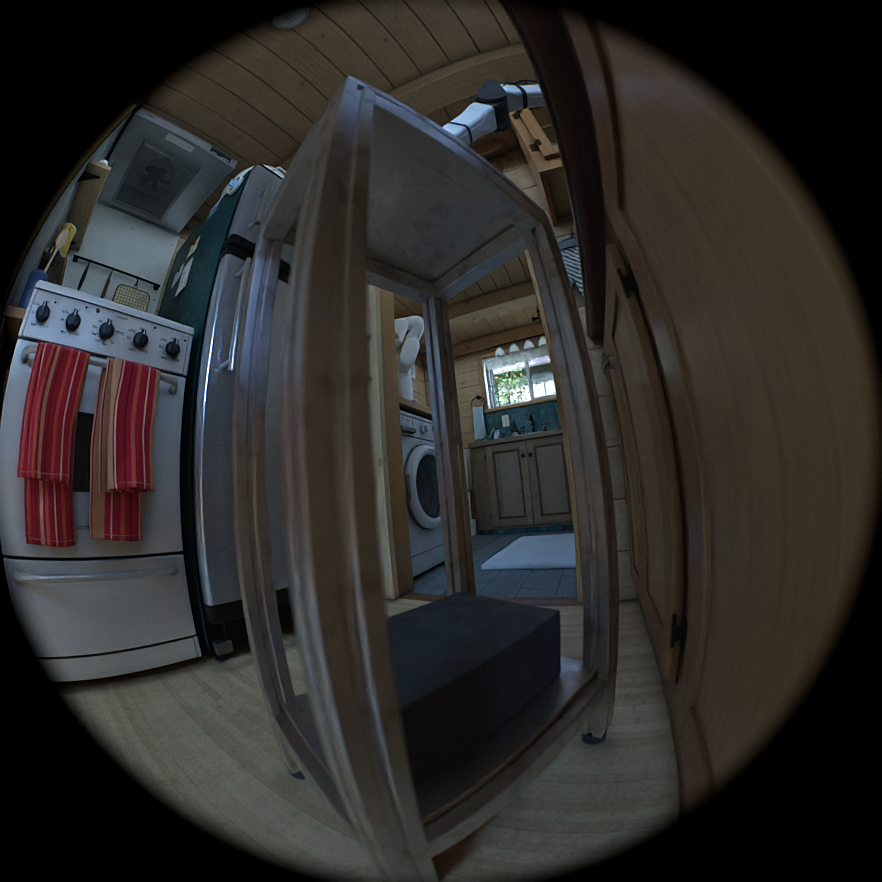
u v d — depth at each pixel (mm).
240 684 530
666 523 388
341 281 177
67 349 370
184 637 579
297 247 185
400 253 546
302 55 578
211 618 601
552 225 1081
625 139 185
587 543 381
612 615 352
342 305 173
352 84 209
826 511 70
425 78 764
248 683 541
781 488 114
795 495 99
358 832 119
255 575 342
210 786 207
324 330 159
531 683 315
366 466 163
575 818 183
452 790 180
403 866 98
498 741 246
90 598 385
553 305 434
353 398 164
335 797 172
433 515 1689
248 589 326
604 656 340
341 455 162
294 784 267
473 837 184
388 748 132
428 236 507
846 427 56
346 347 167
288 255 459
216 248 819
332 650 130
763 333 113
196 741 300
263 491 364
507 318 2994
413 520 1564
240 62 501
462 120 438
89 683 299
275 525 828
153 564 554
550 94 239
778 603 103
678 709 233
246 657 666
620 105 150
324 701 127
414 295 630
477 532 2811
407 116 262
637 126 148
